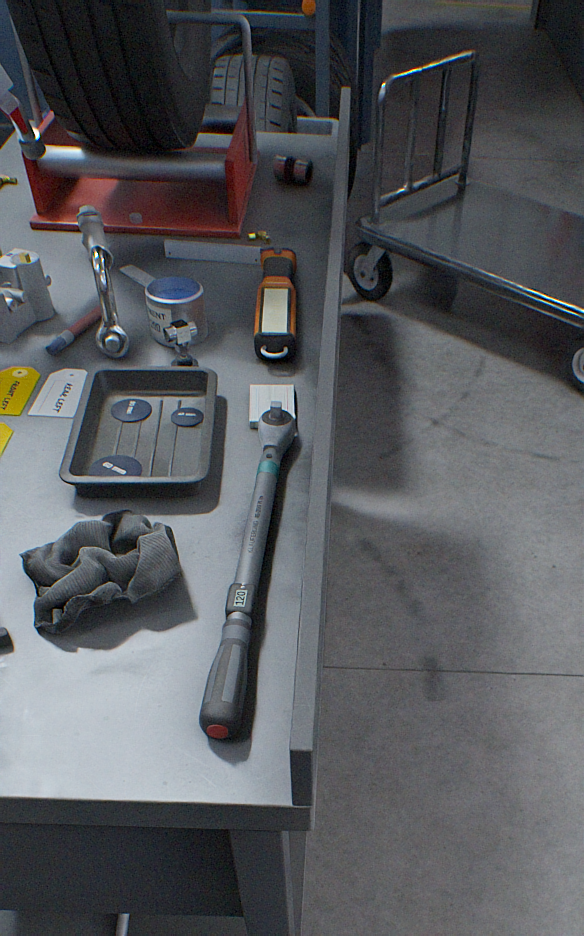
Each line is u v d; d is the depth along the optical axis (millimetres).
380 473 2391
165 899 956
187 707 702
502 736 1799
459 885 1569
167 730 686
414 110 2659
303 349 1091
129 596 760
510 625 2017
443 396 2667
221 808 648
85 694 707
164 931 1312
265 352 1036
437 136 2832
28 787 646
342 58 3009
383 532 2223
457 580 2113
